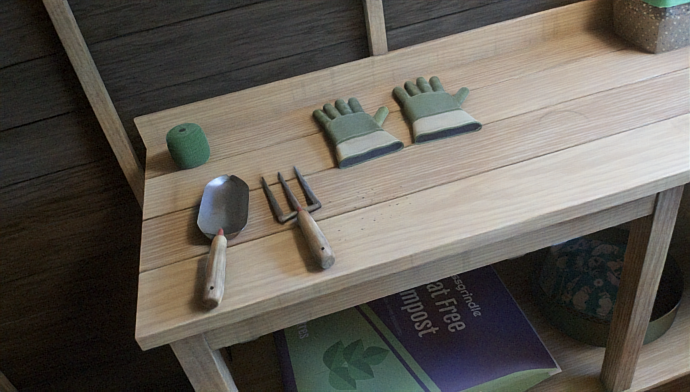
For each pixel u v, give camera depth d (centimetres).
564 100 107.7
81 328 149.1
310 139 111.6
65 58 109.8
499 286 145.1
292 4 115.1
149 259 89.5
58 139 118.7
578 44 125.8
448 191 91.0
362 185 96.2
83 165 123.5
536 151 95.9
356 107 115.4
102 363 158.1
